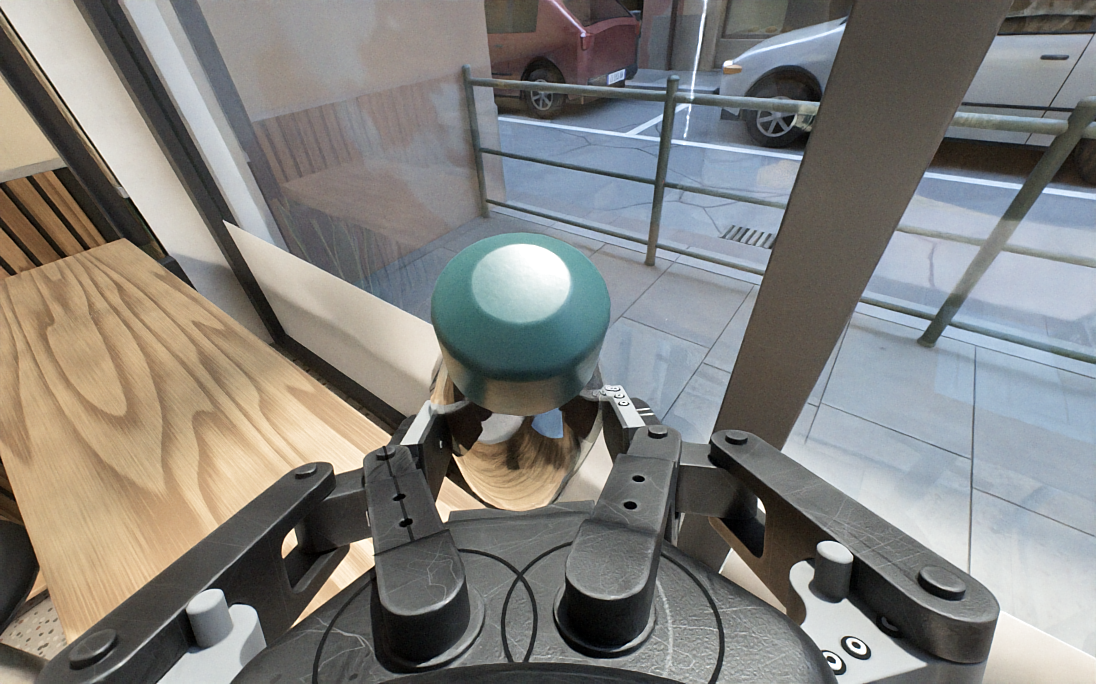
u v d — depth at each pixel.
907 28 0.204
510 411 0.111
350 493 0.107
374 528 0.078
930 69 0.207
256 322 1.374
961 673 0.060
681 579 0.069
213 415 0.578
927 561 0.067
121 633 0.066
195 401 0.600
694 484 0.109
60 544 0.449
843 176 0.250
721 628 0.060
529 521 0.085
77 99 0.914
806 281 0.295
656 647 0.058
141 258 0.956
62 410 0.602
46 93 0.900
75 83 0.904
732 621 0.061
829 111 0.238
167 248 1.126
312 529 0.106
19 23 0.824
